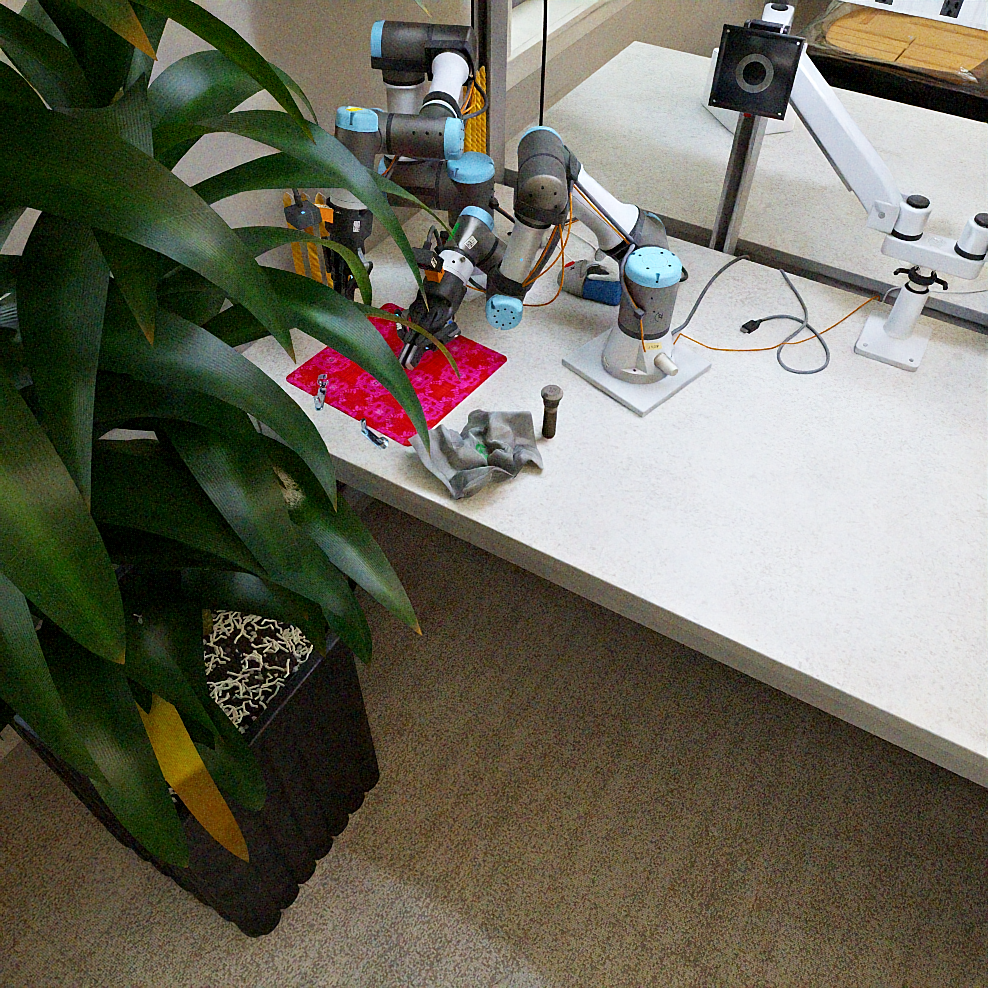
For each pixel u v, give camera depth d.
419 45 1.394
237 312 1.079
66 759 0.704
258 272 0.619
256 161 0.916
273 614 1.142
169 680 0.948
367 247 2.192
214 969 1.589
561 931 1.643
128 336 0.705
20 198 0.523
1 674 0.654
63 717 0.656
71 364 0.643
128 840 1.610
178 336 0.721
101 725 0.918
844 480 1.330
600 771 1.861
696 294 1.658
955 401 1.459
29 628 0.632
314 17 1.706
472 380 1.474
